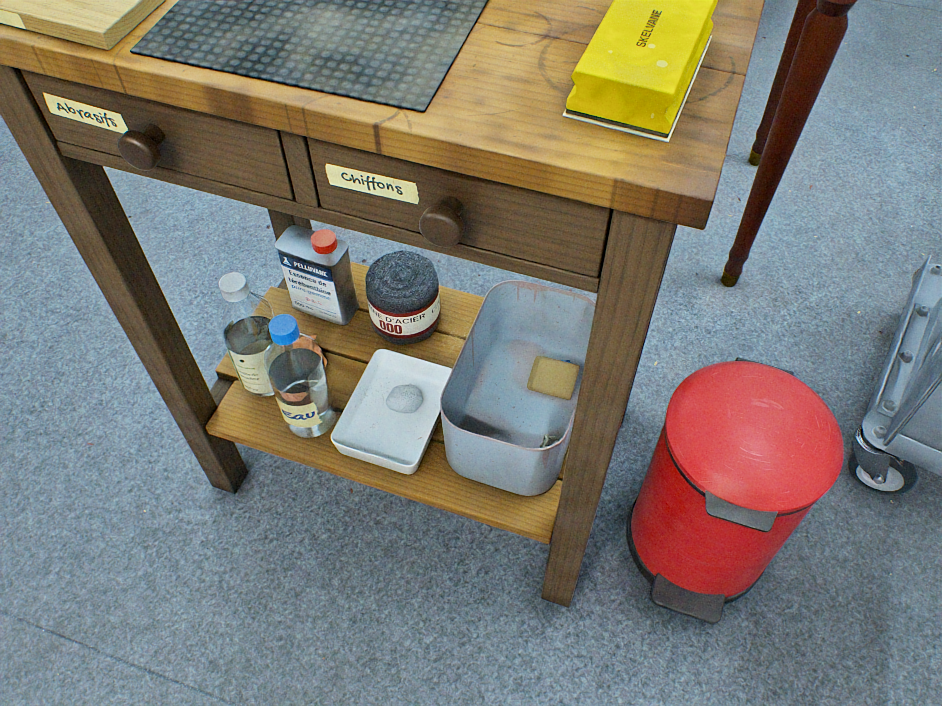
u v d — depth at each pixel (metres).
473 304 1.199
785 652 1.086
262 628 1.108
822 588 1.138
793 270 1.491
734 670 1.073
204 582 1.146
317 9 0.596
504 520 0.996
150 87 0.568
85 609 1.124
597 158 0.502
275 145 0.605
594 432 0.752
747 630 1.104
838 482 1.235
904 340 1.236
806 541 1.179
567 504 0.882
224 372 1.128
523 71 0.555
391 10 0.595
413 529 1.193
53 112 0.664
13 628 1.109
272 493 1.228
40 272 1.495
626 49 0.511
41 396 1.333
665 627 1.107
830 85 1.819
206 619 1.115
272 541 1.182
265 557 1.168
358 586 1.142
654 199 0.494
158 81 0.561
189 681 1.067
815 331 1.407
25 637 1.102
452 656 1.085
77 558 1.168
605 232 0.560
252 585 1.143
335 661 1.082
